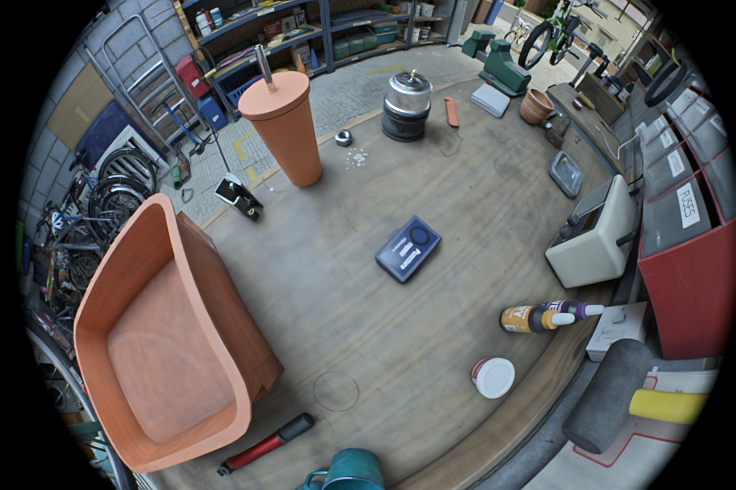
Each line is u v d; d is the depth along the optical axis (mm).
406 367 282
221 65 1065
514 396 253
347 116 1582
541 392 214
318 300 306
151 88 849
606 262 209
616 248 196
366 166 377
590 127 476
